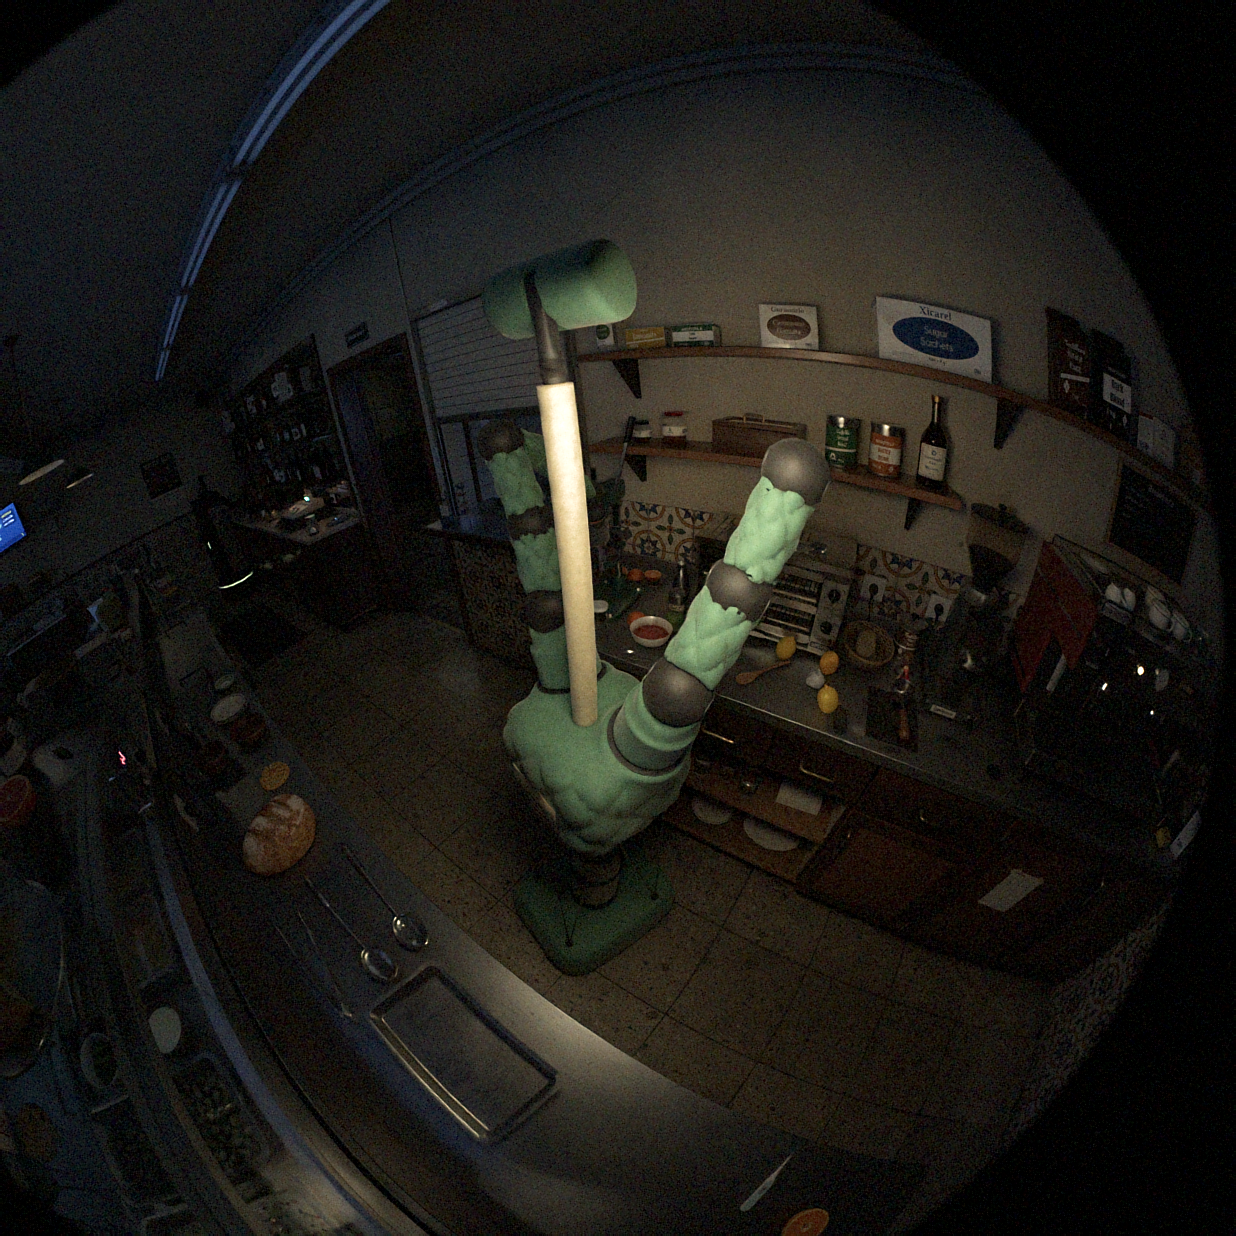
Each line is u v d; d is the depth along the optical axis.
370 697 2.824
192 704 1.486
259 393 3.760
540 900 1.353
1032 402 0.358
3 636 3.129
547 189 1.091
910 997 0.664
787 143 0.496
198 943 0.466
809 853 1.175
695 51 0.357
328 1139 0.252
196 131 0.488
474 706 2.588
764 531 0.494
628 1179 0.248
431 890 1.616
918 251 0.461
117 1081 0.206
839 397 0.915
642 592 1.597
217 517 5.098
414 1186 0.232
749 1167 0.200
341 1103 0.357
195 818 0.947
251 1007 0.433
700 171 0.742
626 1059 0.438
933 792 0.681
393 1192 0.199
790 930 1.125
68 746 0.622
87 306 1.196
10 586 3.109
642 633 1.355
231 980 0.468
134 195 0.636
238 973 0.495
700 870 1.464
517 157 1.048
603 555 1.272
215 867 0.822
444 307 1.702
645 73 0.518
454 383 1.963
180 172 0.660
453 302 1.651
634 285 0.432
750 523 0.509
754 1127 0.264
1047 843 0.369
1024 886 0.425
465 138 1.027
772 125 0.475
